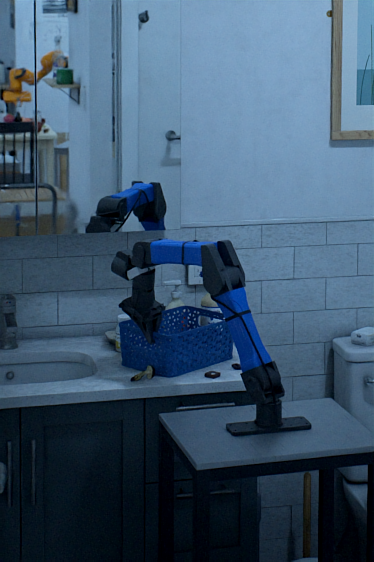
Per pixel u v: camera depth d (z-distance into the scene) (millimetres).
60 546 3563
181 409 3553
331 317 4217
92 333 4033
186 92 4038
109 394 3525
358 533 4140
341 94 4136
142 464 3588
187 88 4037
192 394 3604
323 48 4130
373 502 3289
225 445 3264
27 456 3509
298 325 4193
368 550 3318
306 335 4203
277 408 3359
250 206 4123
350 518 4214
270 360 3396
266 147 4117
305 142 4146
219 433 3347
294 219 4151
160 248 3523
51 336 4003
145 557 3616
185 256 3479
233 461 3171
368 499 3310
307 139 4147
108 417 3552
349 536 4307
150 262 3541
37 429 3508
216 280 3394
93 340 3979
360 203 4211
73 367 3876
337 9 4105
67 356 3874
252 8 4062
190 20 4018
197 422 3426
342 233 4198
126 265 3605
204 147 4069
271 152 4122
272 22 4081
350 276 4219
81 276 4007
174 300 4005
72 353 3870
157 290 4069
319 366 4224
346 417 3473
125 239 4029
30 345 3924
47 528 3550
